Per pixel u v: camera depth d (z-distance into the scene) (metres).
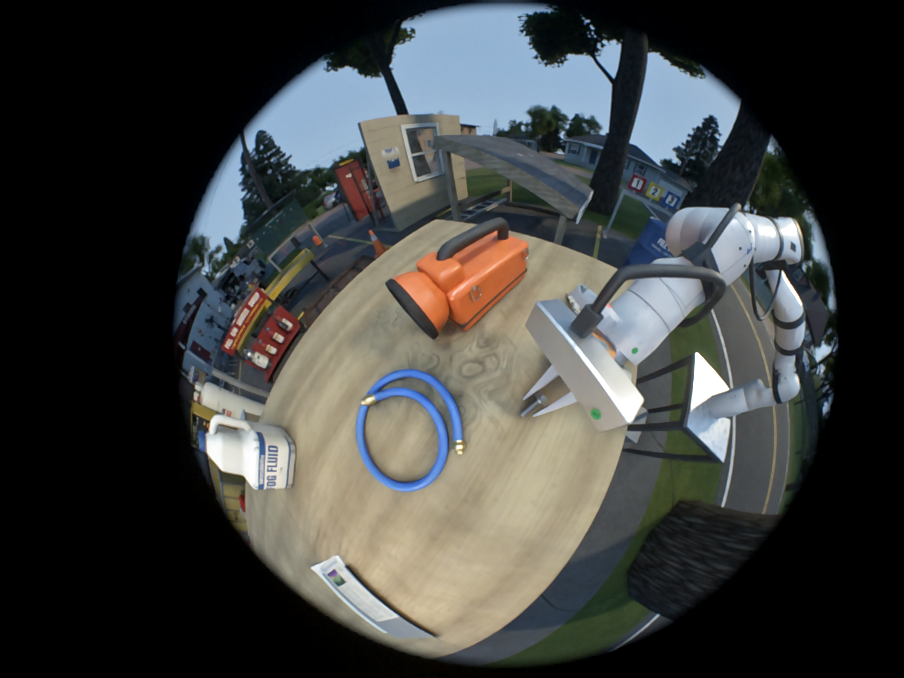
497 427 0.244
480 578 0.094
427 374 0.272
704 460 0.248
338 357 0.292
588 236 2.425
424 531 0.140
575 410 0.256
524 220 2.624
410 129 1.288
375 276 0.442
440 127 1.621
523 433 0.239
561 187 1.383
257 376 0.894
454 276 0.229
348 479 0.164
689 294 0.091
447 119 1.564
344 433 0.209
